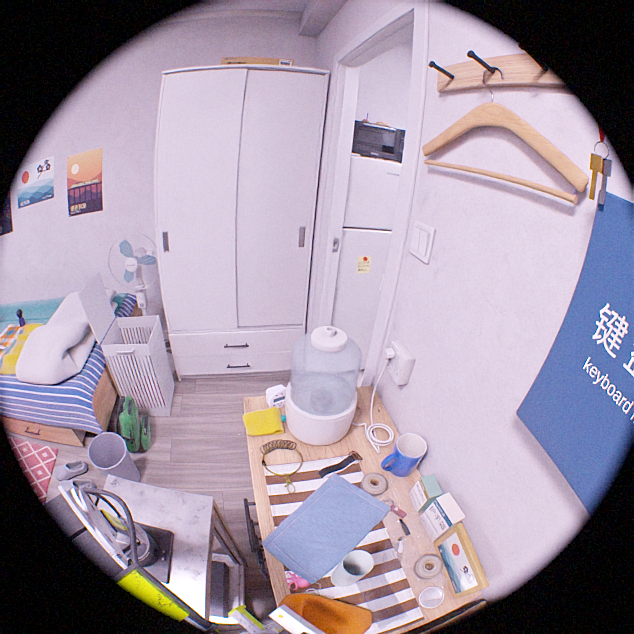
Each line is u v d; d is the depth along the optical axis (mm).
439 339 650
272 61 1233
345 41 992
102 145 1460
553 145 272
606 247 208
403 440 697
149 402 1594
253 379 2100
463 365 567
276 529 522
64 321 1272
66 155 1368
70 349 1251
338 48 1091
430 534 511
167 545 434
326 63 1301
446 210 589
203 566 423
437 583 398
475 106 426
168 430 1581
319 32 1350
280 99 1277
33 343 1086
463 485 529
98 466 1065
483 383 506
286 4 1134
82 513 154
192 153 1299
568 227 302
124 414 1265
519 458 391
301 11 1250
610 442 189
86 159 1461
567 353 276
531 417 329
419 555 471
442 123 540
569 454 249
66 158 1381
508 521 376
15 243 1485
